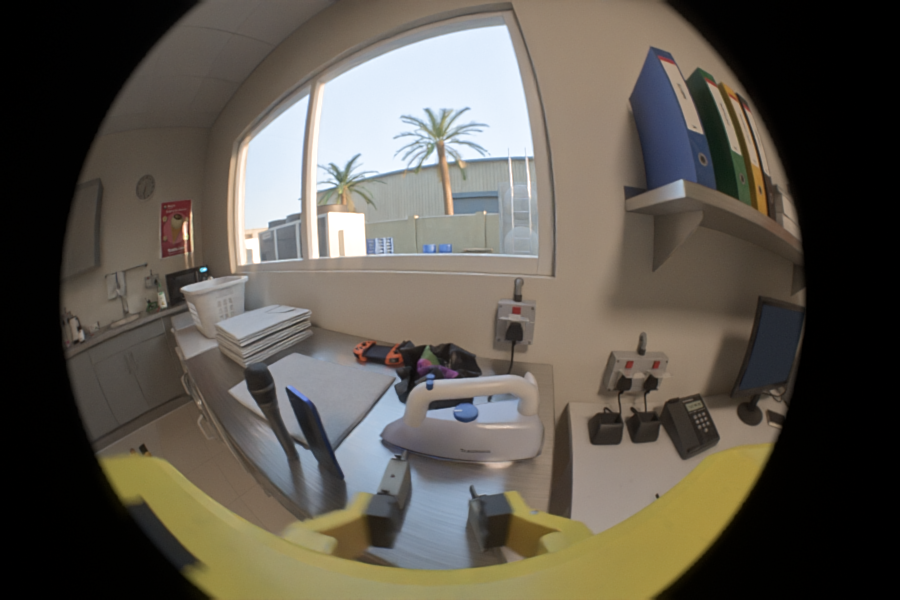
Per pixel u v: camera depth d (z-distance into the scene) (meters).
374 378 0.582
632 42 0.218
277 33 0.626
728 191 0.145
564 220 0.533
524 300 0.612
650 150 0.321
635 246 0.461
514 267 0.658
